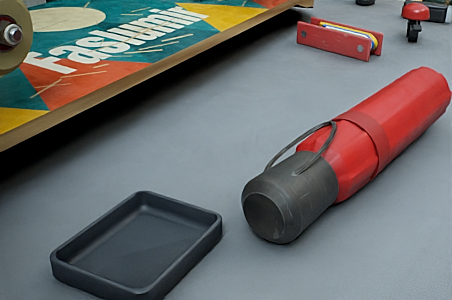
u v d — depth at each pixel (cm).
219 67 61.0
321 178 34.0
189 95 53.6
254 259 32.9
